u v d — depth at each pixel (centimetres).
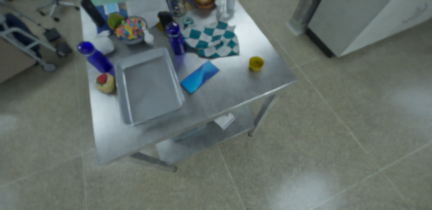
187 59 72.7
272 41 192.0
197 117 61.0
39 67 187.4
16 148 148.6
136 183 133.1
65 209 127.1
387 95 158.3
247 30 78.9
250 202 124.9
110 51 73.6
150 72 70.0
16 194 132.7
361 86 163.3
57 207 127.8
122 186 132.5
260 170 134.1
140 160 75.8
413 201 121.7
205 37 75.7
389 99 156.5
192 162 138.5
